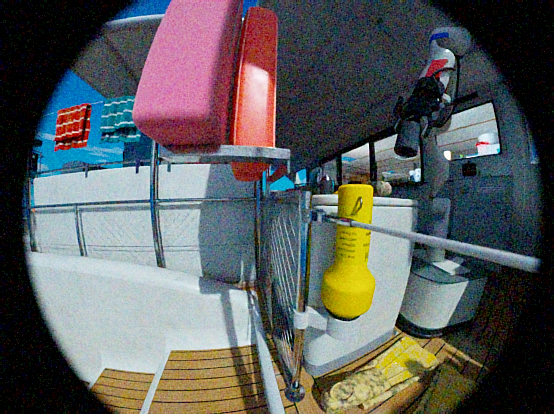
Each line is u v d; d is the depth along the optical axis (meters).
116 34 0.445
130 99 0.602
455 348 0.314
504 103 0.571
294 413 0.246
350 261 0.224
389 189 0.412
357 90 1.406
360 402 0.236
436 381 0.230
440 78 0.189
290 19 0.662
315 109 1.914
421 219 1.733
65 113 0.429
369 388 0.260
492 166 0.833
